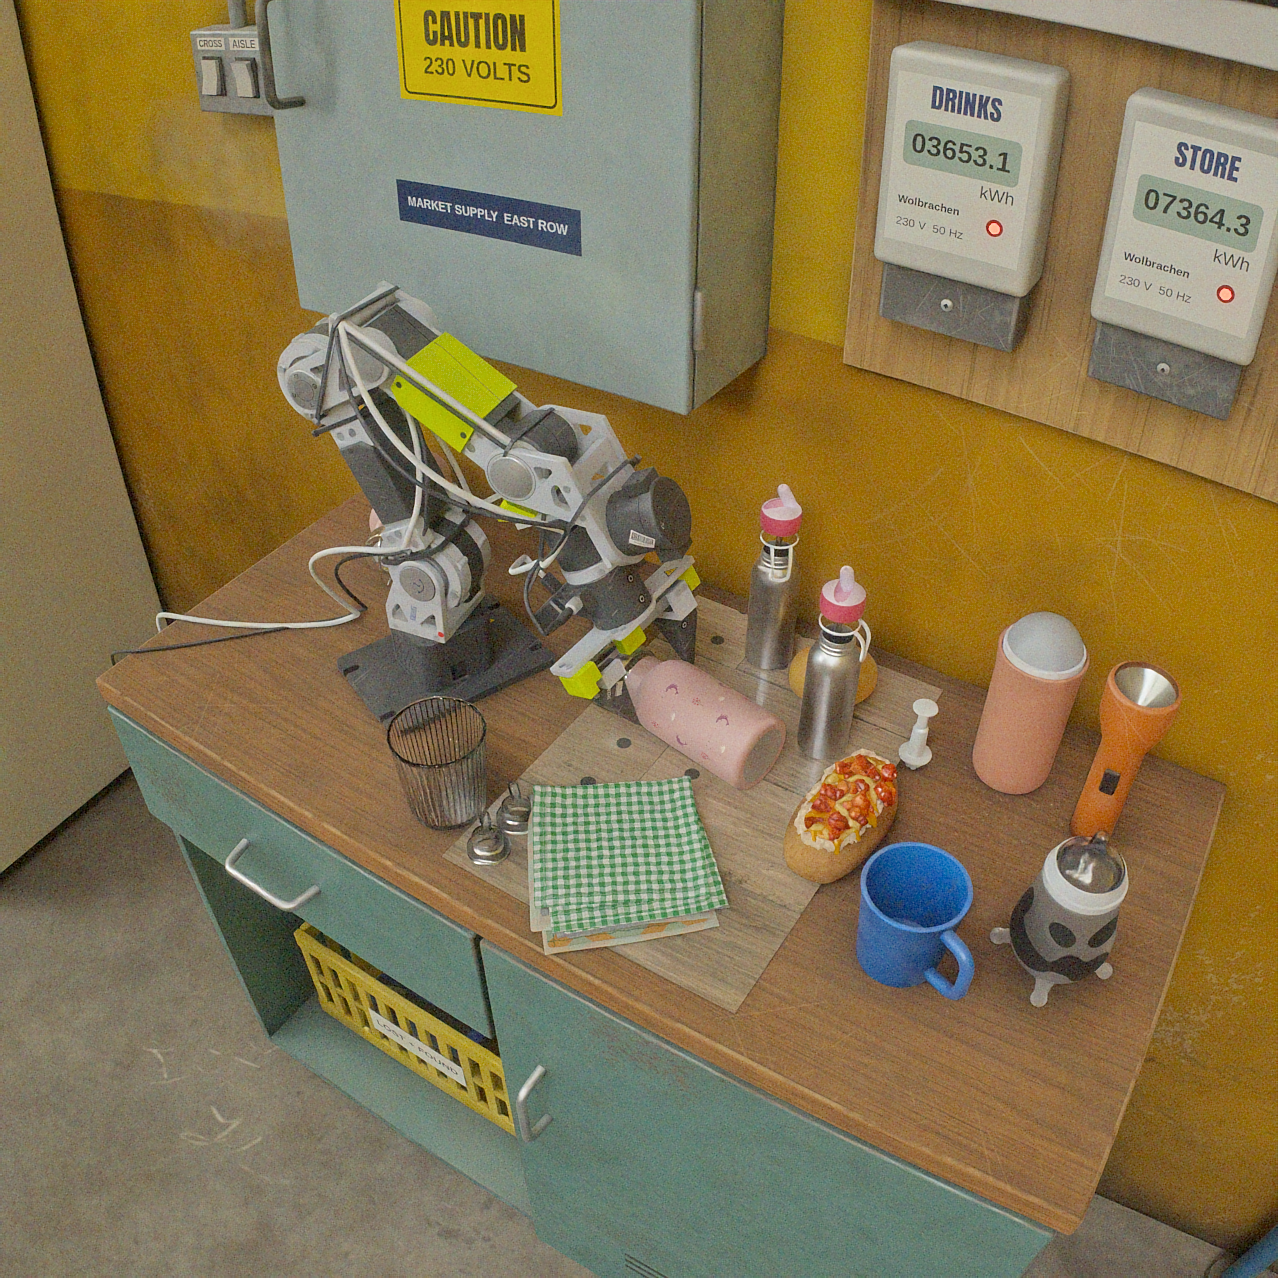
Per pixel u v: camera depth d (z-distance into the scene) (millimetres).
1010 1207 698
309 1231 1402
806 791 977
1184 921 854
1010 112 703
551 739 1030
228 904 1361
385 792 979
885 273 841
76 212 1501
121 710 1093
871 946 805
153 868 1899
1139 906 869
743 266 912
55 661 1806
